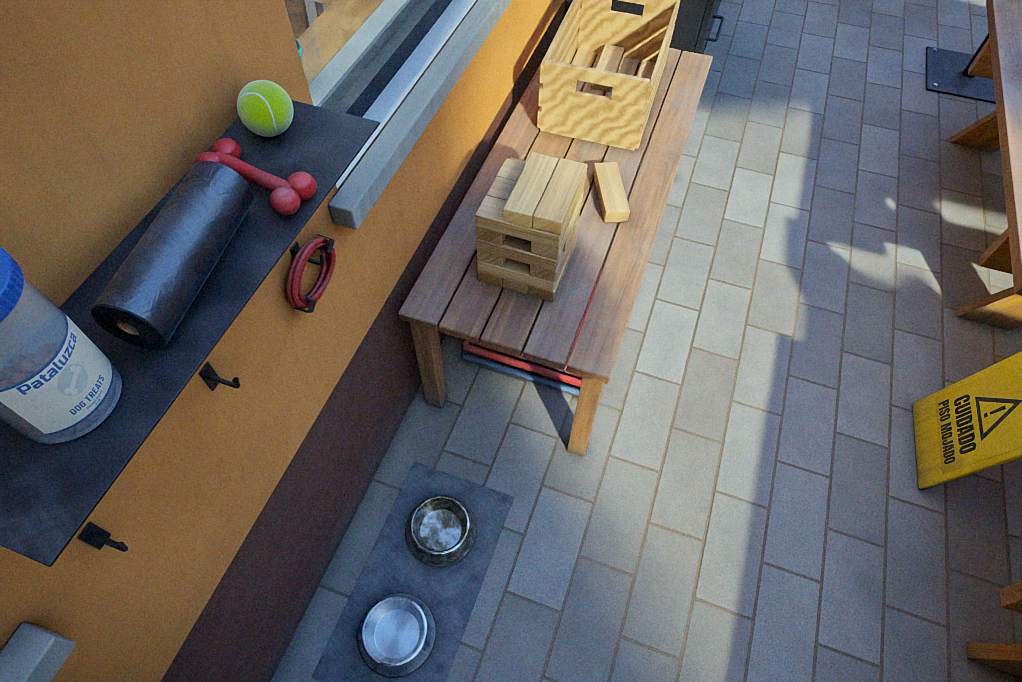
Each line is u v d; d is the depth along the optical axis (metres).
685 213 2.342
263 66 0.850
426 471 1.782
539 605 1.588
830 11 3.102
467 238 1.628
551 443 1.831
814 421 1.870
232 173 0.681
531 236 1.352
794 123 2.629
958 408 1.727
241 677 1.346
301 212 0.733
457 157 1.668
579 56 2.051
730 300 2.118
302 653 1.527
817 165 2.488
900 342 2.025
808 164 2.490
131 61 0.656
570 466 1.792
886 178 2.446
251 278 0.679
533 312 1.497
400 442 1.833
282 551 1.355
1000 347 2.014
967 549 1.663
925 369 1.969
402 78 1.308
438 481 1.766
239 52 0.800
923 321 2.070
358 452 1.613
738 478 1.772
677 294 2.132
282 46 0.875
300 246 1.068
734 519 1.708
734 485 1.761
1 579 0.692
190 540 1.015
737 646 1.536
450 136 1.576
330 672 1.503
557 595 1.600
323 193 0.750
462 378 1.952
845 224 2.311
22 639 0.723
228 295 0.666
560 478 1.773
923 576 1.626
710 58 2.065
